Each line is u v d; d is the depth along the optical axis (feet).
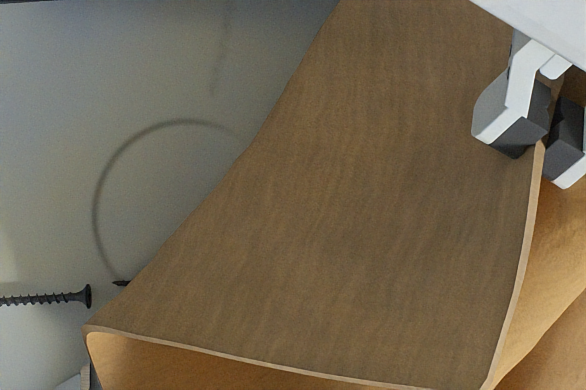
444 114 1.636
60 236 1.796
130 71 1.796
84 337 1.735
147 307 1.671
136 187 1.796
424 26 1.641
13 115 1.796
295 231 1.636
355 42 1.682
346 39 1.688
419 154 1.636
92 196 1.796
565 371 1.668
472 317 1.506
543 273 1.589
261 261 1.632
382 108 1.661
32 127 1.796
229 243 1.661
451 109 1.634
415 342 1.522
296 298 1.597
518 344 1.606
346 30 1.687
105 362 1.750
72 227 1.796
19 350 1.796
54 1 1.796
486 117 1.541
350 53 1.685
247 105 1.796
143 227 1.796
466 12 1.615
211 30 1.796
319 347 1.561
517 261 1.506
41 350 1.796
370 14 1.670
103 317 1.702
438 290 1.539
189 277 1.663
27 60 1.796
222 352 1.594
